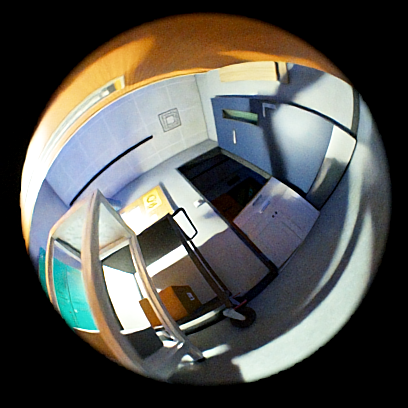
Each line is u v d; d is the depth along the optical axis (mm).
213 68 317
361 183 180
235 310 366
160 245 876
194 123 2135
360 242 92
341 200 418
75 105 69
